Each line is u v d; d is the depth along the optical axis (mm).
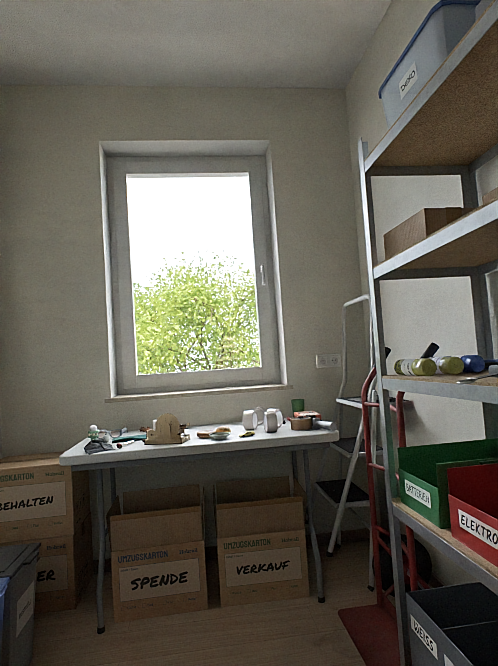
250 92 2670
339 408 2489
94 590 2175
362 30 2263
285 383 2629
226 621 1841
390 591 1868
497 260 1429
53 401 2416
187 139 2604
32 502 2022
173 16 2092
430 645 1238
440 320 1830
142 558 1915
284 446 1928
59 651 1715
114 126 2556
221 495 2300
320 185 2685
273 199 2665
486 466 1136
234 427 2282
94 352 2460
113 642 1749
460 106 1169
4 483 2010
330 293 2648
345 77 2637
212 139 2622
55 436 2406
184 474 2475
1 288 2422
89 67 2403
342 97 2741
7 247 2440
